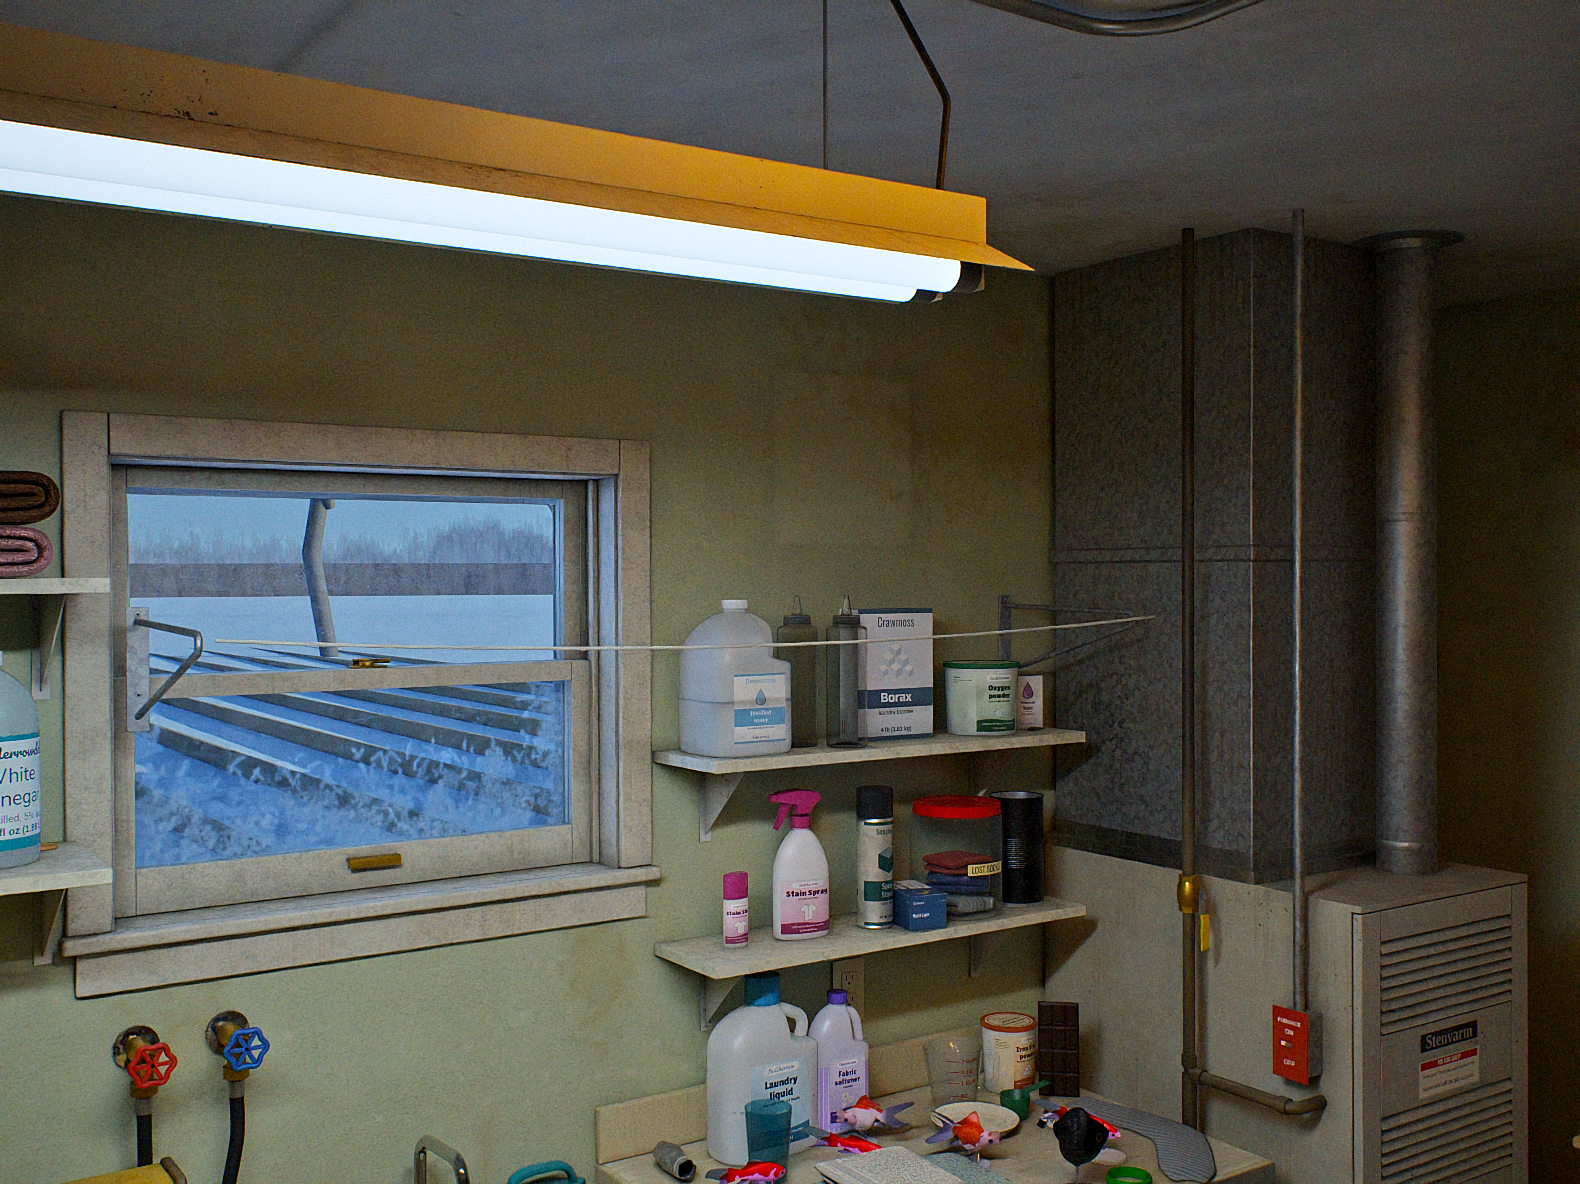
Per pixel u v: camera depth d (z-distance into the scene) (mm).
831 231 1304
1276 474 2694
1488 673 3390
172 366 2152
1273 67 1822
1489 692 3389
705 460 2636
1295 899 2537
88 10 1627
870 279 1373
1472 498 3417
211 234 2180
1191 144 2144
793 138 2104
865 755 2581
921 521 2901
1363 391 2825
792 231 1260
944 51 1759
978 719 2786
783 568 2727
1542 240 2778
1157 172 2292
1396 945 2528
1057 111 1988
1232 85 1887
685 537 2615
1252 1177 2493
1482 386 3396
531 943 2461
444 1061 2381
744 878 2552
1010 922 2765
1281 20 1668
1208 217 2582
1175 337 2797
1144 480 2861
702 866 2638
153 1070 2047
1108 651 2940
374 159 1092
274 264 2229
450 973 2386
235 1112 2151
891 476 2861
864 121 2027
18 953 2050
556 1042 2487
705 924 2642
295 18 1650
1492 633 3382
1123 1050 2898
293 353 2245
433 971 2370
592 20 1657
